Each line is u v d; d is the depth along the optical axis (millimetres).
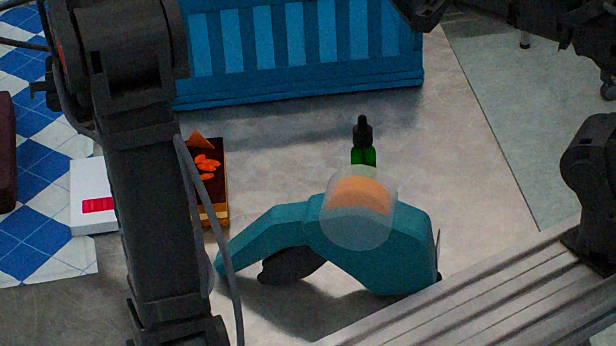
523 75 3241
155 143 828
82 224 1290
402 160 1375
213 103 1468
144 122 817
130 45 780
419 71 1476
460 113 1442
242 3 1379
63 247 1286
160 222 861
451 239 1266
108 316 1202
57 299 1225
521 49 3345
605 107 3111
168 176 844
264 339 1167
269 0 1381
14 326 1197
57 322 1199
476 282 1164
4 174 1332
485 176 1345
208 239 1285
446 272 1227
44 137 1447
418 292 1147
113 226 1298
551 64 3280
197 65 1531
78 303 1219
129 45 780
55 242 1293
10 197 1326
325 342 1103
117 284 1238
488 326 1108
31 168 1400
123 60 784
